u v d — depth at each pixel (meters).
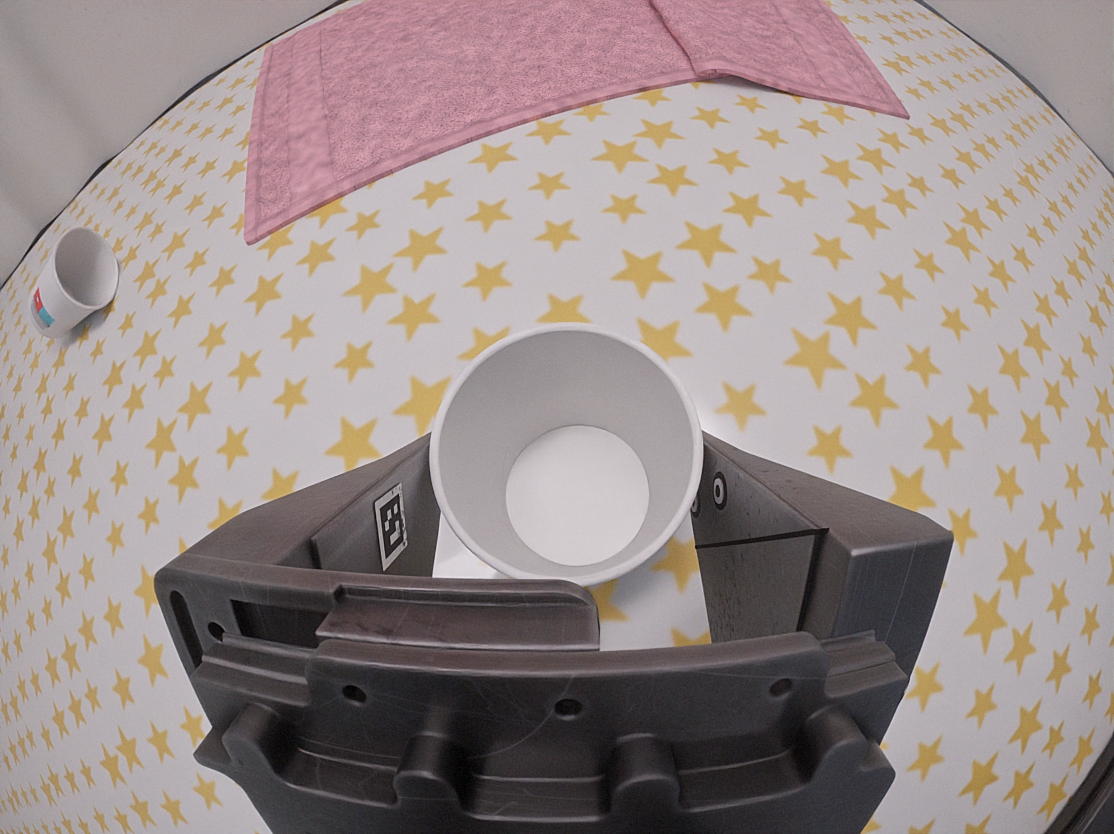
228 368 0.207
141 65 0.275
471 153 0.237
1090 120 0.213
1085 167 0.223
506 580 0.055
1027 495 0.154
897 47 0.270
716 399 0.182
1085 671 0.118
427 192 0.230
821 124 0.231
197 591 0.052
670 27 0.256
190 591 0.052
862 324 0.187
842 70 0.247
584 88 0.245
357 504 0.080
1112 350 0.169
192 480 0.189
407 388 0.194
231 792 0.140
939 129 0.231
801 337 0.187
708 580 0.111
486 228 0.218
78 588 0.175
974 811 0.109
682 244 0.206
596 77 0.249
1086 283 0.185
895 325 0.186
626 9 0.278
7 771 0.122
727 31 0.256
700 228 0.208
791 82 0.239
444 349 0.198
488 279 0.208
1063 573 0.138
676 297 0.197
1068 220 0.202
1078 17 0.145
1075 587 0.135
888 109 0.232
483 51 0.271
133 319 0.230
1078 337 0.174
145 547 0.180
